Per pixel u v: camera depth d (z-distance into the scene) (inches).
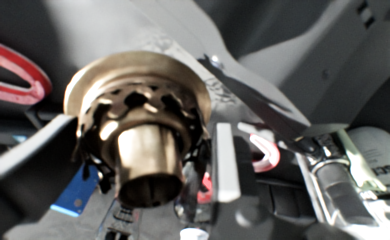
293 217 10.12
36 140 2.82
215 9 2.51
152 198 3.11
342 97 3.74
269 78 3.09
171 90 3.10
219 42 2.91
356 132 8.45
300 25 3.21
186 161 4.28
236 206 2.00
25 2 6.45
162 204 3.17
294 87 3.22
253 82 3.44
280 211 10.07
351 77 3.69
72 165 3.35
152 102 2.76
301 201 10.74
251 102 4.48
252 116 8.67
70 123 3.25
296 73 3.17
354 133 8.48
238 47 3.12
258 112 4.85
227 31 2.82
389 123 8.40
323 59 3.31
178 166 2.92
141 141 2.91
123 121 2.96
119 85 2.98
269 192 10.76
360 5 3.40
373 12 3.43
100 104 4.35
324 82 3.43
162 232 13.34
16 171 2.42
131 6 6.13
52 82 8.26
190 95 3.52
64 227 12.43
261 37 3.22
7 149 15.41
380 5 3.43
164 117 3.10
